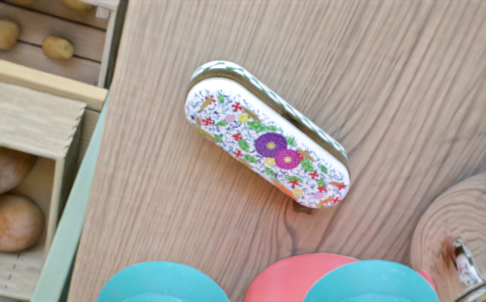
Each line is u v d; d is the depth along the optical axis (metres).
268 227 0.301
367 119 0.257
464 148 0.264
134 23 0.234
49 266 0.572
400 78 0.244
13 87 0.739
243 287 0.332
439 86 0.245
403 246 0.305
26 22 1.100
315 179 0.254
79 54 1.137
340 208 0.291
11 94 0.728
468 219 0.253
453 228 0.256
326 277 0.146
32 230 0.844
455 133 0.260
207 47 0.239
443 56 0.237
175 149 0.272
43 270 0.567
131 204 0.296
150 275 0.146
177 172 0.281
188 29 0.234
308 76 0.245
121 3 0.959
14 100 0.725
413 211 0.290
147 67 0.246
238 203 0.292
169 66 0.245
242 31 0.234
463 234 0.250
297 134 0.244
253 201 0.290
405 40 0.233
